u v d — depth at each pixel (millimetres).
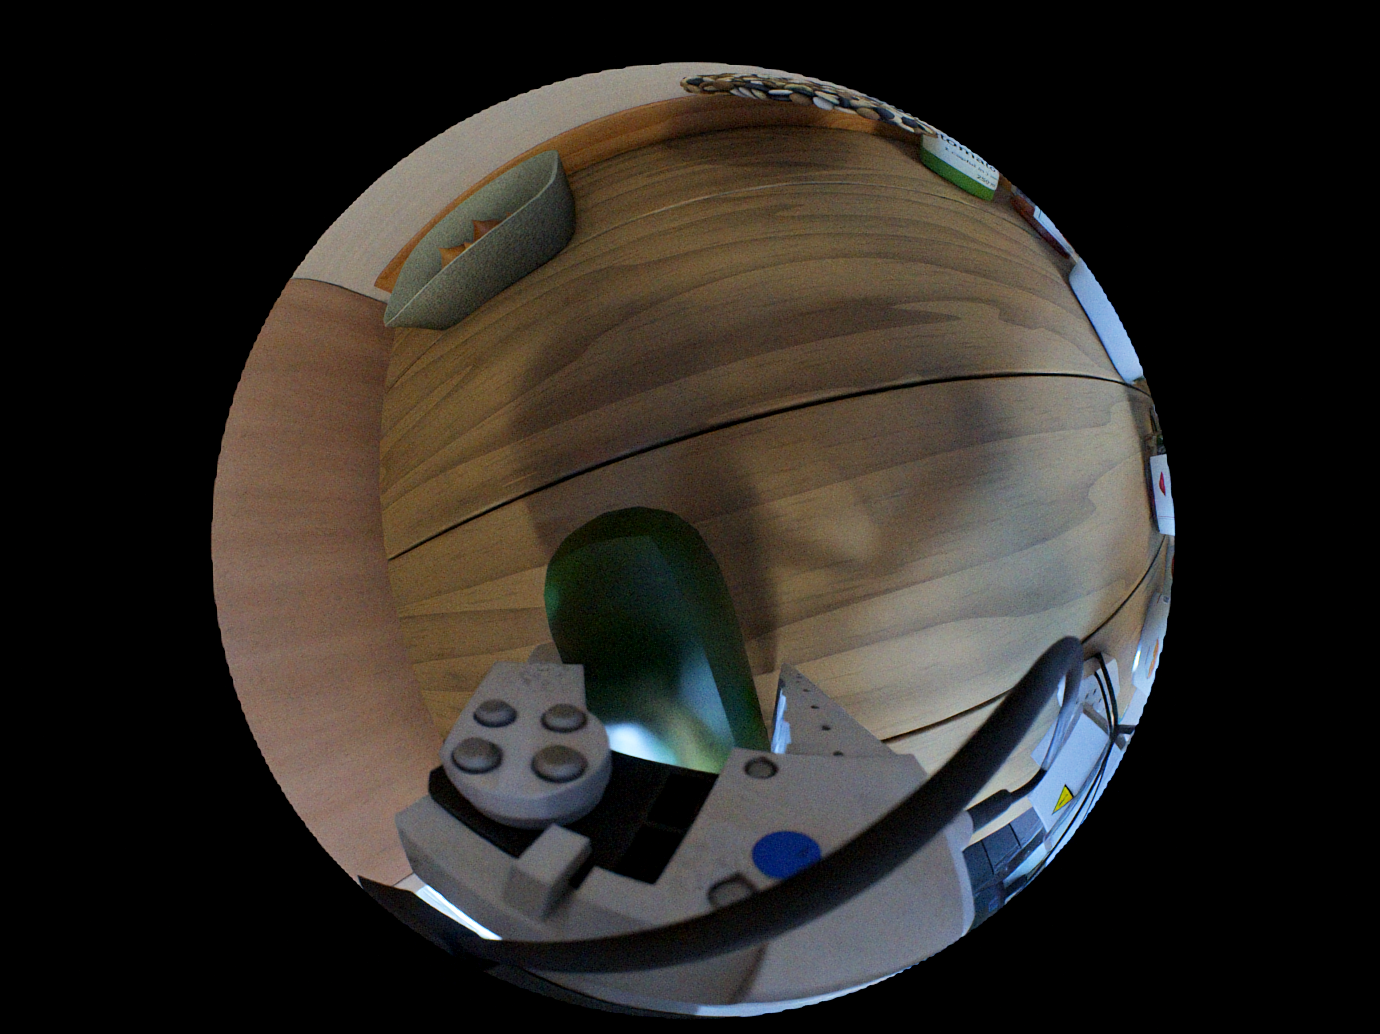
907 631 99
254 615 52
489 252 96
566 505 125
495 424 133
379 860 55
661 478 116
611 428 120
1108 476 64
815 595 106
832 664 106
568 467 125
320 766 64
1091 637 71
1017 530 86
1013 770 82
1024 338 76
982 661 91
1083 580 74
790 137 87
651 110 68
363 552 164
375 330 162
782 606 109
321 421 123
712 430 116
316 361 102
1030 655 84
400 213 74
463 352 140
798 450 105
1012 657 87
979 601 92
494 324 134
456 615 145
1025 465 83
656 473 117
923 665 98
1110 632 64
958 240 76
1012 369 81
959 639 94
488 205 107
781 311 103
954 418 91
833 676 106
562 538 127
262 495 69
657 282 113
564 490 125
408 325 116
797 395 104
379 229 72
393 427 159
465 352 139
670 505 116
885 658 101
